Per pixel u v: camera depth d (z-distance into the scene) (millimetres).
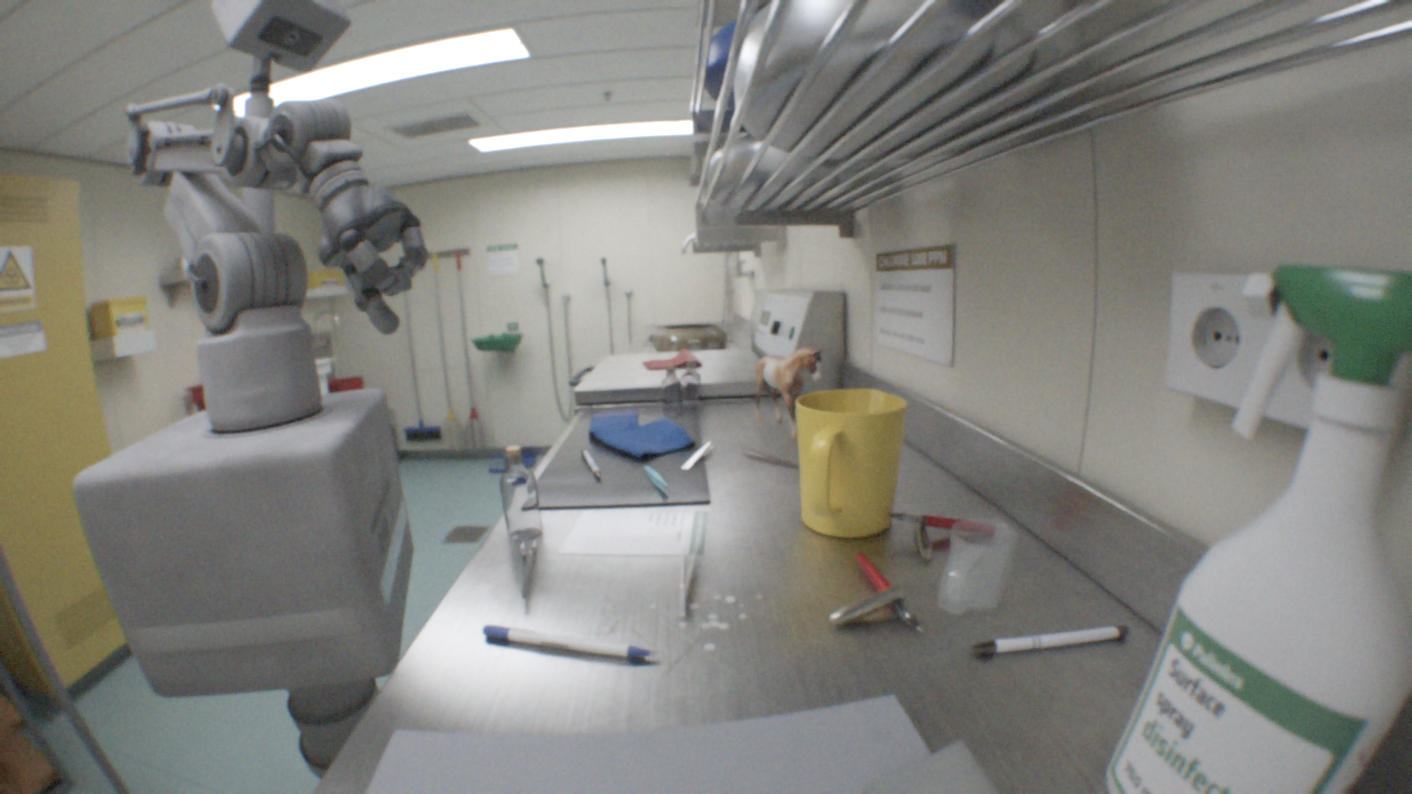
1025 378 528
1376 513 100
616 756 268
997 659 323
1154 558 322
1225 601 147
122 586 367
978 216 593
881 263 929
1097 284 400
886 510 530
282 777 995
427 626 394
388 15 1191
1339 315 108
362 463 550
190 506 397
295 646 459
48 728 834
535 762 261
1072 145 402
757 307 2527
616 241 3520
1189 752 147
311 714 585
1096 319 407
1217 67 225
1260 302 145
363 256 444
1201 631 155
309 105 426
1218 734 135
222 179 2272
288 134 418
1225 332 251
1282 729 108
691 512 616
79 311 1183
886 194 878
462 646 371
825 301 1169
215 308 473
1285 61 157
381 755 255
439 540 2476
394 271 483
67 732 855
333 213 434
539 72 1816
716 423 1008
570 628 400
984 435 594
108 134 1258
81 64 800
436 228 3449
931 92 335
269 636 445
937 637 358
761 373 962
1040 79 267
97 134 1217
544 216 3465
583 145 2960
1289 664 112
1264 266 227
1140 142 319
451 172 3226
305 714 586
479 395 3712
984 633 354
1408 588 126
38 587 934
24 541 912
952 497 607
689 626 401
